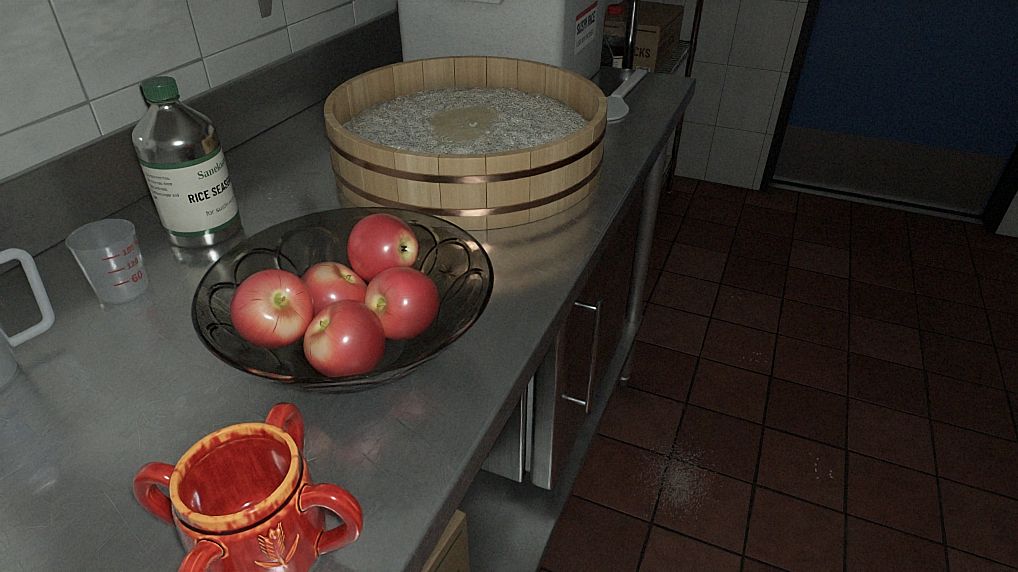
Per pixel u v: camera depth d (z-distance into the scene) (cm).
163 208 80.3
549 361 104.6
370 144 84.4
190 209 80.1
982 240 249.4
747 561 143.0
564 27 112.8
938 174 260.4
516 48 116.4
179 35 96.4
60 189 83.0
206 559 40.3
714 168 283.8
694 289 223.7
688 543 146.5
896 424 174.9
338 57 127.5
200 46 100.3
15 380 64.5
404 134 98.2
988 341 202.3
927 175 262.2
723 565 142.3
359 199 91.2
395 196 86.4
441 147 94.0
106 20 85.7
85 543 50.2
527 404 114.3
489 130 99.0
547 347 73.2
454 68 114.7
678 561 143.0
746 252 242.4
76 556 49.4
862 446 168.8
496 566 116.2
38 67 79.4
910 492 157.5
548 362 104.8
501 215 86.8
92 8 83.6
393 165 83.6
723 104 267.5
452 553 98.8
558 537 147.6
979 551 145.1
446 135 97.6
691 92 134.4
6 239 78.4
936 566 142.2
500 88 114.6
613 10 175.7
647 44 202.9
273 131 114.0
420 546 50.8
